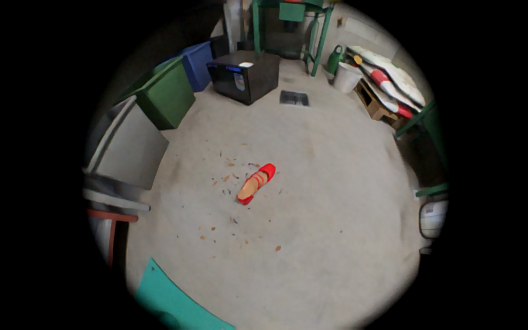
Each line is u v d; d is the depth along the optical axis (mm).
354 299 306
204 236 471
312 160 619
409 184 541
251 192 521
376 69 606
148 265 359
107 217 263
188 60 595
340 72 771
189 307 293
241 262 430
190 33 836
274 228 492
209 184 572
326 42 924
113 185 554
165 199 534
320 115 762
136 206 404
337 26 672
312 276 395
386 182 558
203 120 755
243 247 458
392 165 606
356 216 494
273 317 307
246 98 720
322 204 528
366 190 545
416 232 393
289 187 564
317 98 850
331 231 475
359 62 640
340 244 446
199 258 427
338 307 301
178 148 666
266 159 623
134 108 343
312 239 466
